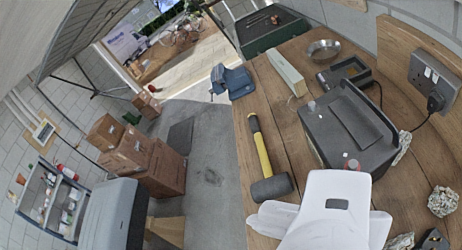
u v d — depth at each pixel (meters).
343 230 0.079
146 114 3.072
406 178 0.202
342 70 0.492
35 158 1.305
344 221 0.092
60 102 2.085
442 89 0.143
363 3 0.377
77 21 1.210
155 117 3.139
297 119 0.504
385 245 0.132
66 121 2.091
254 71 0.824
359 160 0.202
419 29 0.210
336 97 0.306
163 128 2.708
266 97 0.654
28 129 1.329
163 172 1.450
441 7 0.111
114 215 0.776
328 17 0.698
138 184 1.081
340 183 0.115
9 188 0.673
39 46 1.395
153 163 1.400
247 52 1.063
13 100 1.173
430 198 0.114
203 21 8.385
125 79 3.071
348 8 0.498
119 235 0.701
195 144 2.030
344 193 0.108
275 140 0.494
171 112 2.956
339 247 0.058
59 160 1.694
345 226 0.084
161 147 1.604
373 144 0.202
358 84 0.420
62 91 2.185
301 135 0.457
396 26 0.263
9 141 0.956
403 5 0.230
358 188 0.104
